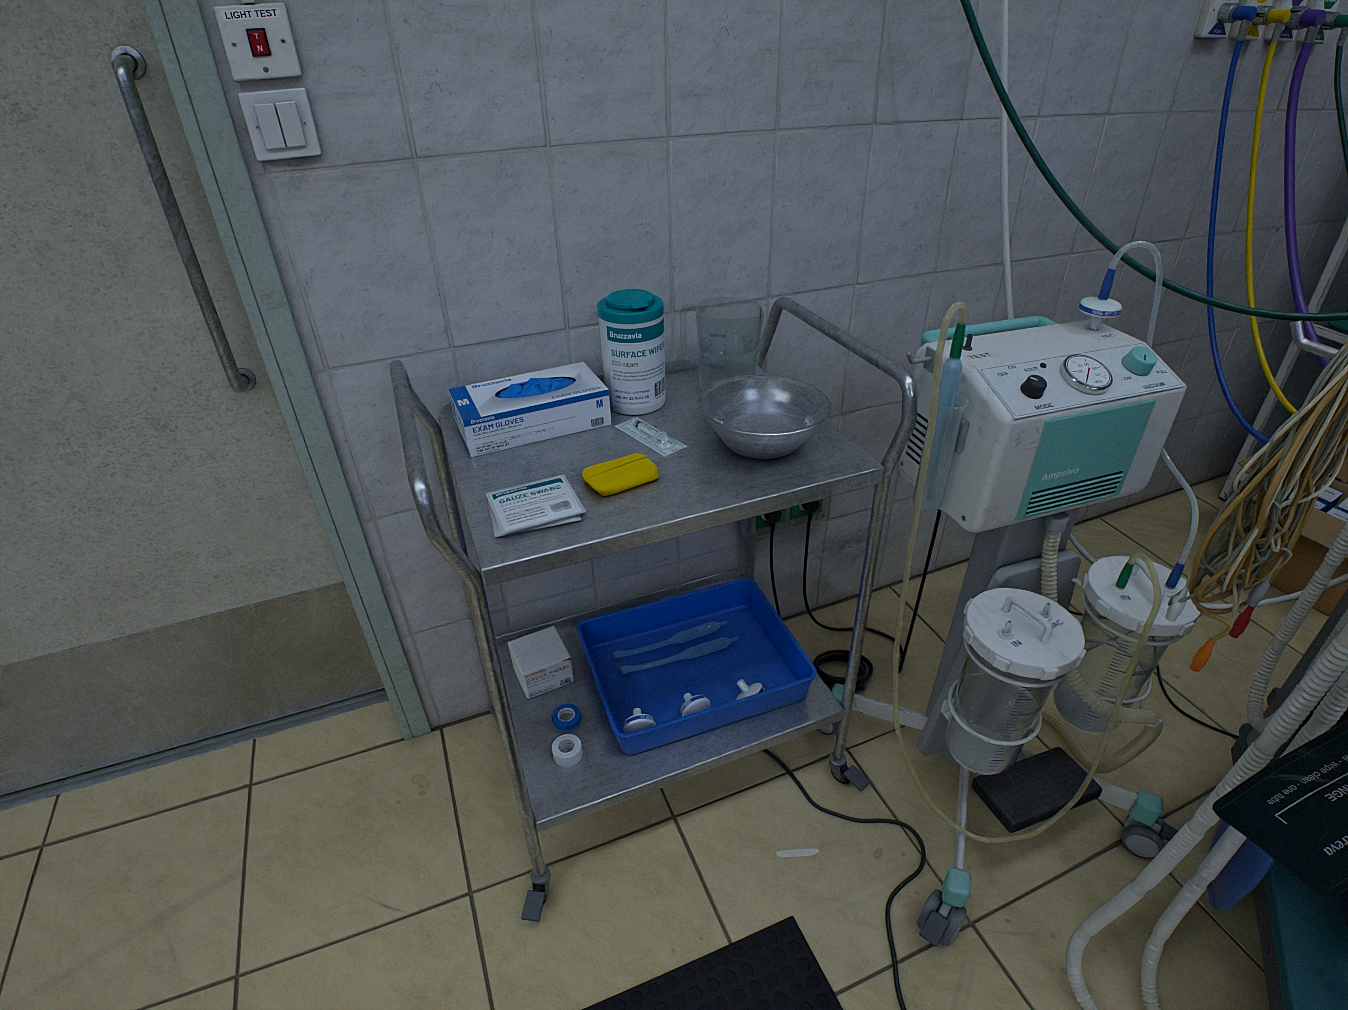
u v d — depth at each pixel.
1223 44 1.484
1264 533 0.694
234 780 1.529
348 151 0.992
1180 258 1.795
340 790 1.510
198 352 1.192
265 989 1.182
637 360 1.146
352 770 1.552
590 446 1.121
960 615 1.301
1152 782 1.489
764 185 1.262
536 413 1.109
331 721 1.663
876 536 1.138
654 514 0.966
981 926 1.258
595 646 1.521
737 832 1.424
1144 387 1.021
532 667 1.383
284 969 1.210
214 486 1.321
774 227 1.313
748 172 1.238
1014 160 1.437
